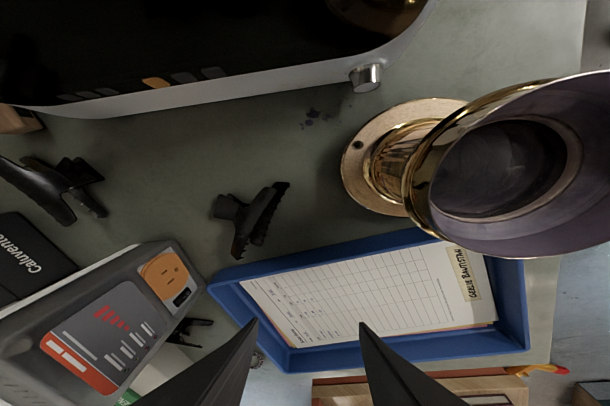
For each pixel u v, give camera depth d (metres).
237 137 0.149
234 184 0.165
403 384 0.068
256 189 0.166
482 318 0.200
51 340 0.098
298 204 0.169
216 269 0.207
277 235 0.184
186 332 0.258
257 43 0.078
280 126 0.143
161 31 0.068
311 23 0.071
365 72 0.104
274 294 0.206
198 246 0.196
